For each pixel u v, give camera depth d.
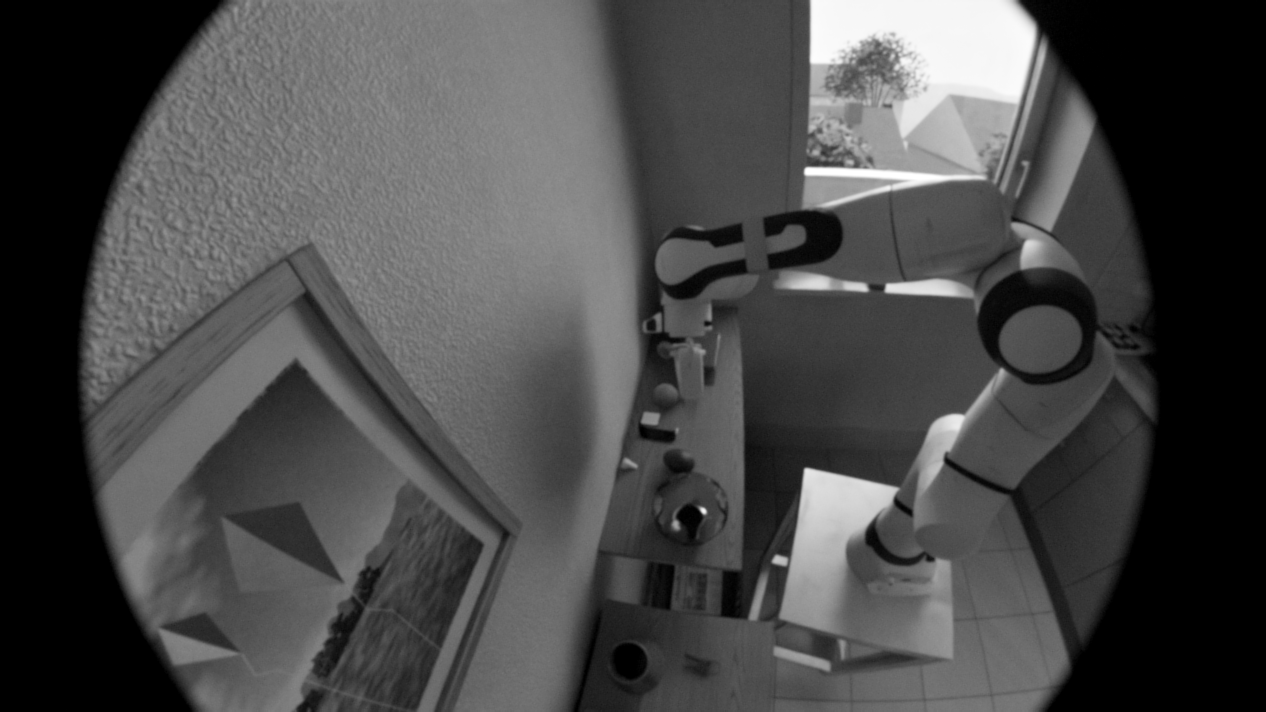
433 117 0.234
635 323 0.956
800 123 0.934
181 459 0.095
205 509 0.102
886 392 1.380
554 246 0.469
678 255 0.435
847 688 0.939
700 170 0.977
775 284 1.151
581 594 0.605
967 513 0.333
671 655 0.602
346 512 0.178
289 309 0.145
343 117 0.162
